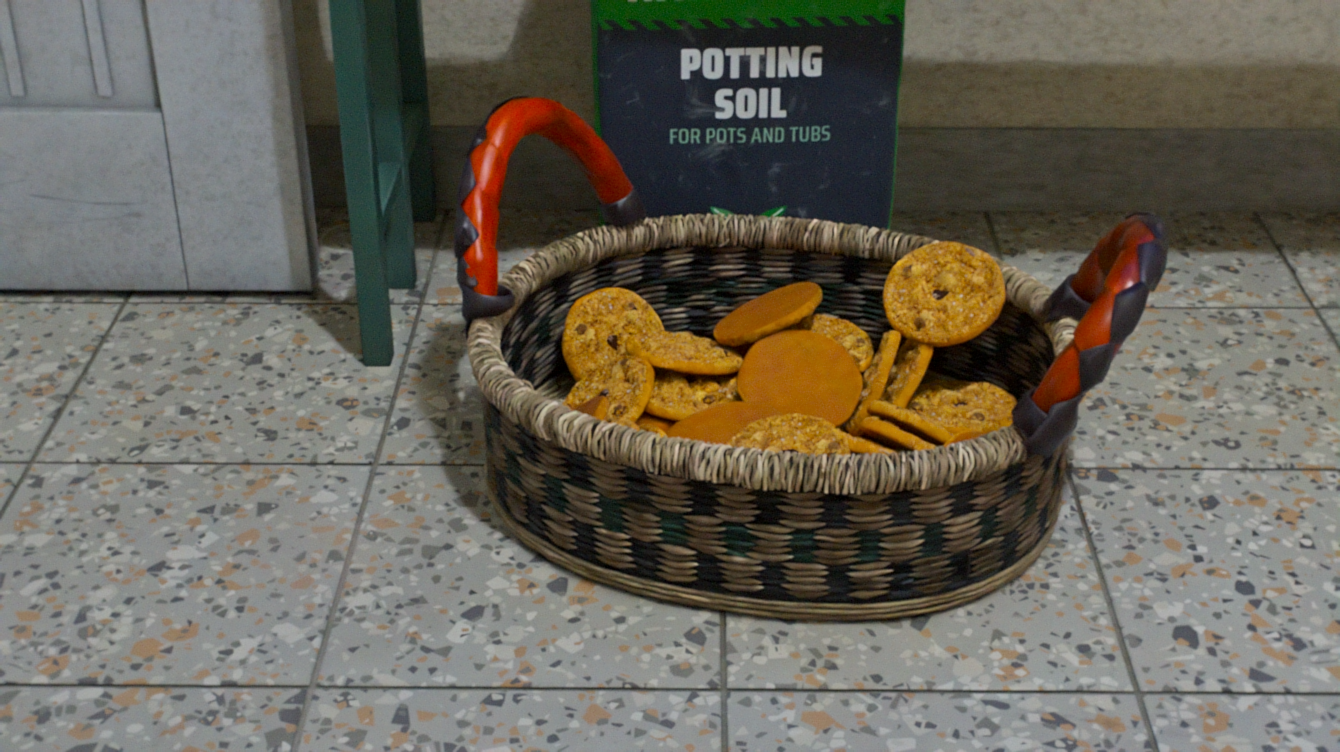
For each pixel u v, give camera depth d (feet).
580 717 3.570
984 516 3.775
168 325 4.964
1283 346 4.859
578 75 5.432
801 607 3.795
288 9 4.755
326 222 5.530
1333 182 5.541
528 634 3.795
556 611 3.863
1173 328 4.946
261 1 4.660
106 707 3.596
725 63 4.687
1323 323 4.991
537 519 3.979
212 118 4.820
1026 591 3.923
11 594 3.915
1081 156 5.507
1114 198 5.575
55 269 5.046
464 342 4.880
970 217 5.559
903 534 3.716
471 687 3.663
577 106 5.480
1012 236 5.443
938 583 3.804
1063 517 4.165
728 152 4.812
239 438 4.462
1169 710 3.587
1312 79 5.413
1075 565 4.005
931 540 3.743
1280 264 5.281
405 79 5.298
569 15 5.340
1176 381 4.699
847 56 4.700
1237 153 5.497
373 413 4.563
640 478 3.746
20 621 3.834
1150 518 4.162
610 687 3.663
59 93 4.832
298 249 5.008
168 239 4.997
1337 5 5.300
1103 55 5.383
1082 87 5.433
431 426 4.509
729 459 3.635
